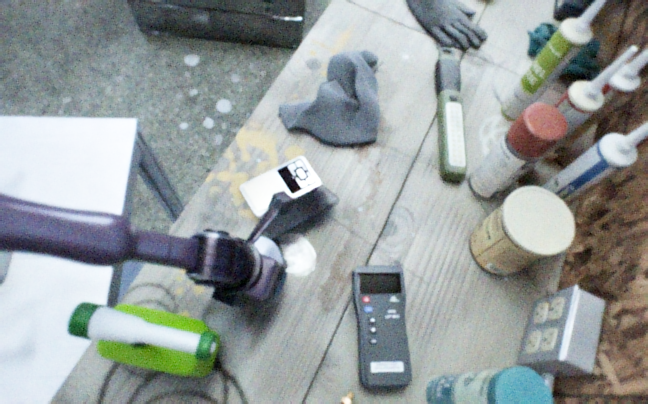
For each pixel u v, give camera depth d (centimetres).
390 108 81.4
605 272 60.2
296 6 185.1
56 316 66.1
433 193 74.9
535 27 91.2
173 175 174.1
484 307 67.5
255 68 200.8
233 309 63.3
